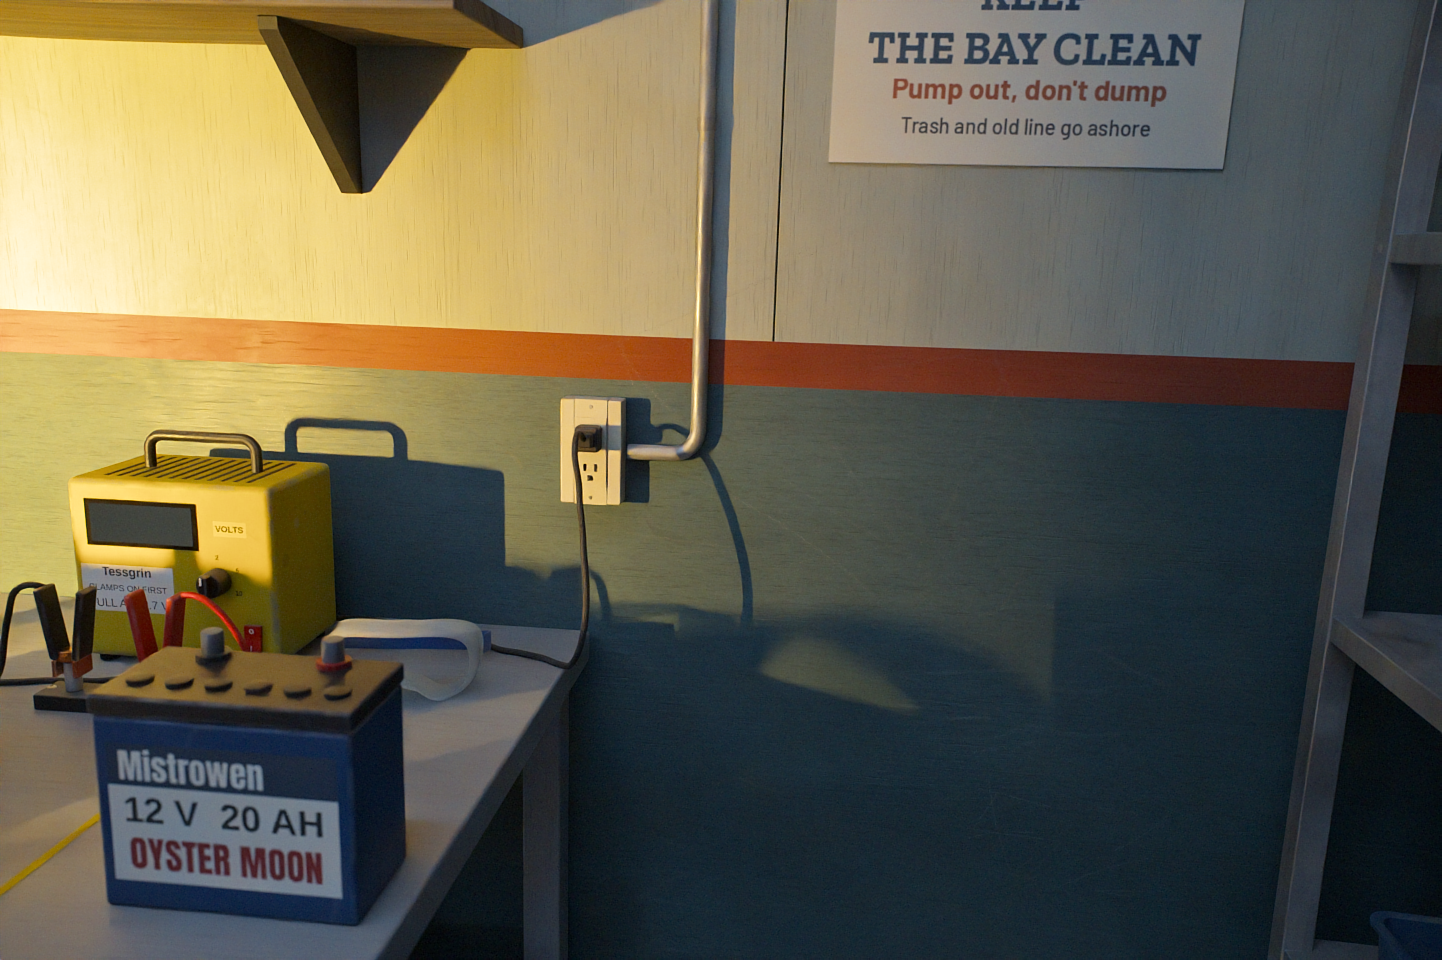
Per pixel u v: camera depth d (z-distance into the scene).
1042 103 1.156
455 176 1.242
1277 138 1.141
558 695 1.191
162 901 0.772
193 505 1.144
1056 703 1.291
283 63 1.092
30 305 1.330
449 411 1.299
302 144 1.254
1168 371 1.200
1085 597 1.261
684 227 1.225
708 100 1.177
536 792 1.315
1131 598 1.255
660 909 1.404
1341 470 1.146
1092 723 1.291
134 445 1.352
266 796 0.745
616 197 1.227
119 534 1.160
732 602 1.309
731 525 1.290
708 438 1.271
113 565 1.169
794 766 1.344
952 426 1.238
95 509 1.157
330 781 0.738
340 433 1.320
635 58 1.194
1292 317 1.175
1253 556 1.231
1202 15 1.122
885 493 1.262
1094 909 1.338
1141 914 1.333
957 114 1.167
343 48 1.193
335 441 1.323
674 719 1.349
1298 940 1.231
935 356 1.224
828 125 1.186
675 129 1.205
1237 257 1.169
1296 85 1.129
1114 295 1.190
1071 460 1.231
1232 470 1.214
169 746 0.746
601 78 1.202
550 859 1.331
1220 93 1.135
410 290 1.275
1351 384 1.182
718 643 1.322
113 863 0.770
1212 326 1.186
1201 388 1.200
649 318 1.250
